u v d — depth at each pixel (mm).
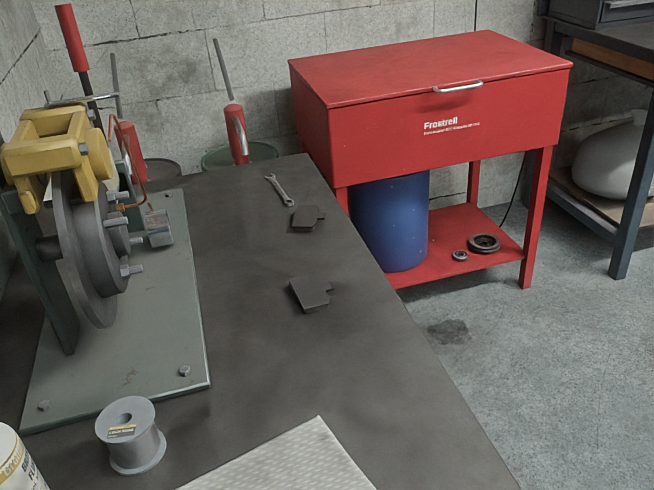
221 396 734
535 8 2322
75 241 671
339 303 876
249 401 724
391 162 1755
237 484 623
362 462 637
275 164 1321
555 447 1632
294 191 1200
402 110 1673
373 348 788
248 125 2245
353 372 752
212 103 2160
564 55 2475
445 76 1722
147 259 999
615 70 2071
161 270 967
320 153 1815
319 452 649
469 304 2189
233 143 1882
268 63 2141
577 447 1627
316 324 839
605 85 2616
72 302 909
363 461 638
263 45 2102
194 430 692
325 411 701
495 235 2301
